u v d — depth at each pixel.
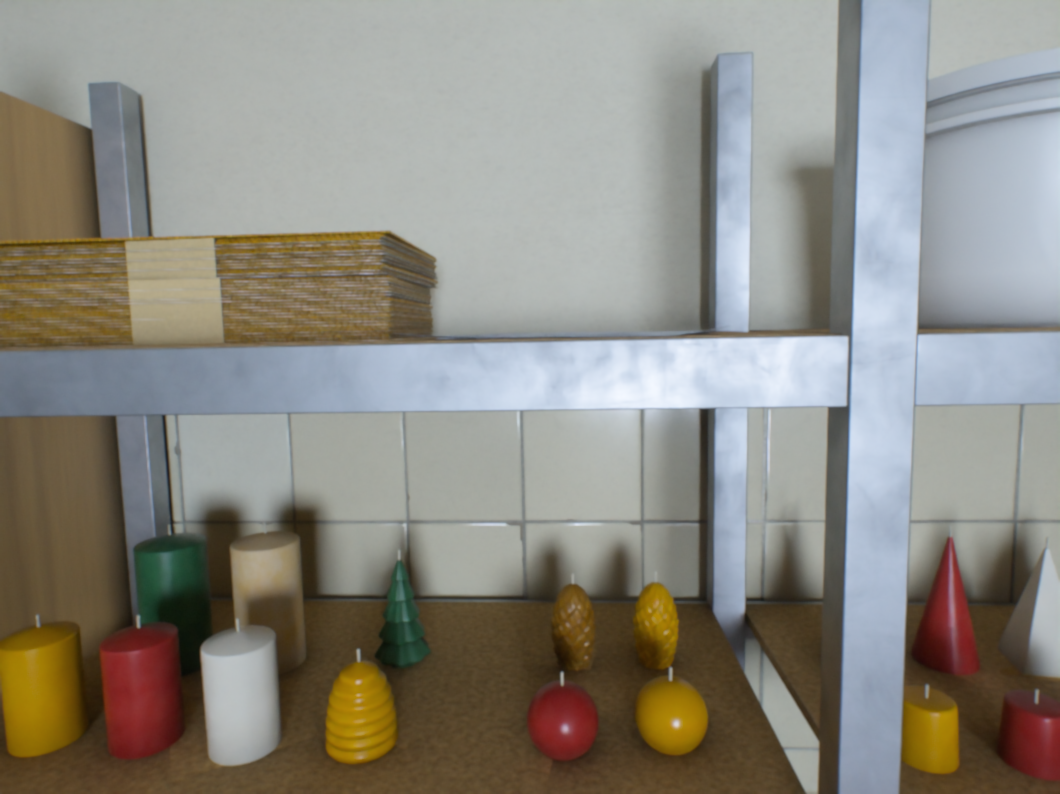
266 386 0.430
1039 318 0.508
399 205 0.833
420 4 0.807
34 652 0.547
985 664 0.670
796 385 0.409
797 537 0.842
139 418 0.830
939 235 0.546
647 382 0.415
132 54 0.835
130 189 0.806
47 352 0.438
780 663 0.680
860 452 0.409
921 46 0.383
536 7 0.798
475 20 0.804
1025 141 0.494
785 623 0.771
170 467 0.886
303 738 0.571
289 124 0.831
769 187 0.802
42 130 0.729
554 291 0.832
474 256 0.833
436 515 0.869
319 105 0.827
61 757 0.551
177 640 0.575
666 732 0.526
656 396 0.415
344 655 0.716
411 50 0.813
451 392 0.423
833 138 0.792
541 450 0.852
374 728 0.538
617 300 0.828
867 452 0.408
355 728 0.534
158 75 0.836
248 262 0.533
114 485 0.836
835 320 0.425
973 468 0.819
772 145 0.797
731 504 0.794
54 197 0.745
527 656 0.706
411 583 0.881
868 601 0.418
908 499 0.410
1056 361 0.398
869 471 0.409
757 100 0.793
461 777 0.517
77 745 0.567
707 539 0.833
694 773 0.516
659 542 0.854
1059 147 0.485
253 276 0.534
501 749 0.550
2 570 0.670
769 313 0.818
